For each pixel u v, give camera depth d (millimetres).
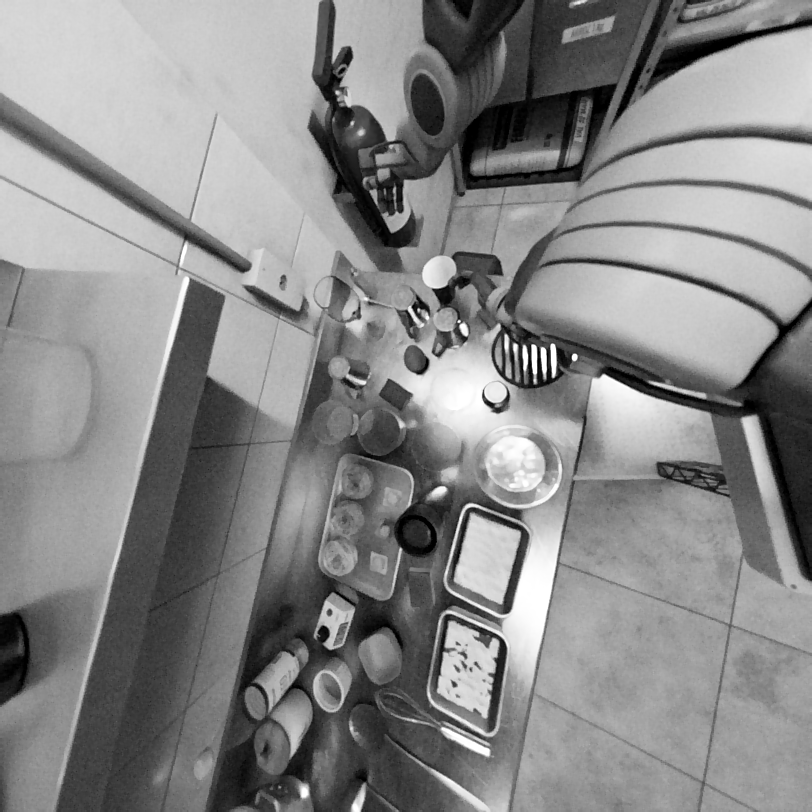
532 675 546
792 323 89
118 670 186
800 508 269
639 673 1148
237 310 494
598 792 1152
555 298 107
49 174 277
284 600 759
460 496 630
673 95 84
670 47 918
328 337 723
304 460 729
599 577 1231
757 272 77
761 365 91
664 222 83
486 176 1617
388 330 740
